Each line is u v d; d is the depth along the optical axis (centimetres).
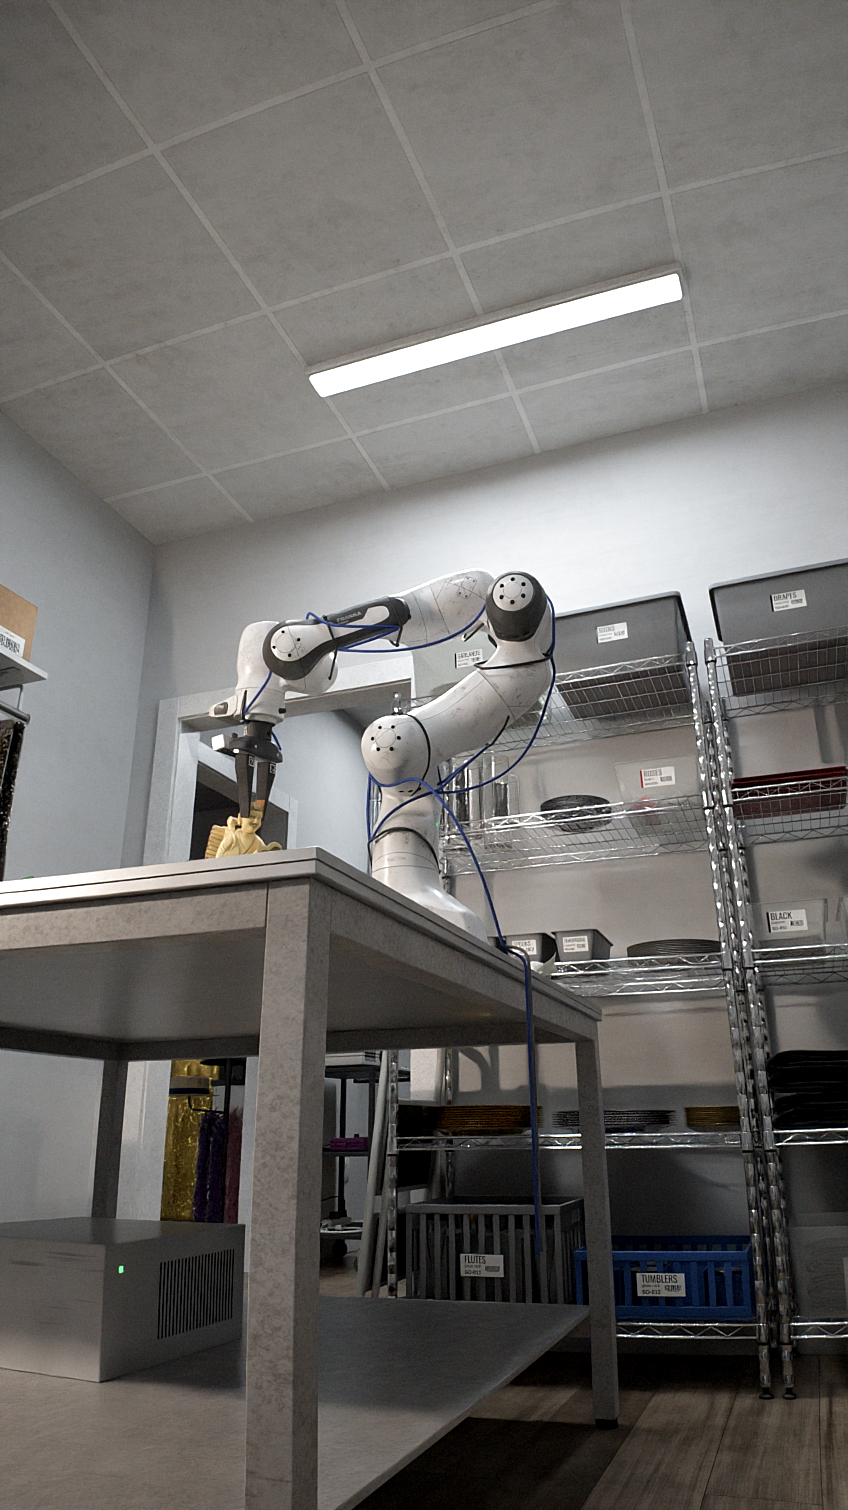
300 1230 79.3
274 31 213.2
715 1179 259.5
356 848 564.7
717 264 280.2
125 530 393.3
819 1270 215.3
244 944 121.0
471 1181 281.0
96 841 351.3
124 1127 323.1
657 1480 153.1
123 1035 229.0
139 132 236.2
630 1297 218.5
